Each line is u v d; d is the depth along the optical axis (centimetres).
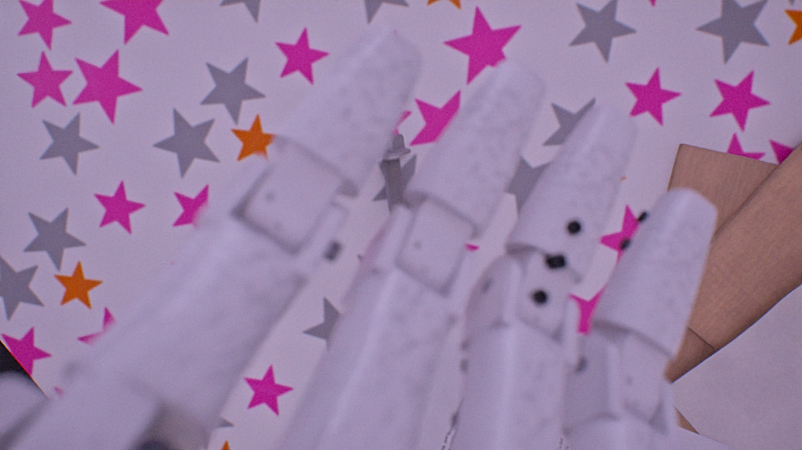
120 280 31.1
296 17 29.3
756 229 28.4
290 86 29.6
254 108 29.8
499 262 7.5
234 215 5.4
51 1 29.8
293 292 5.2
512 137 7.1
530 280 7.1
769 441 29.6
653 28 28.5
